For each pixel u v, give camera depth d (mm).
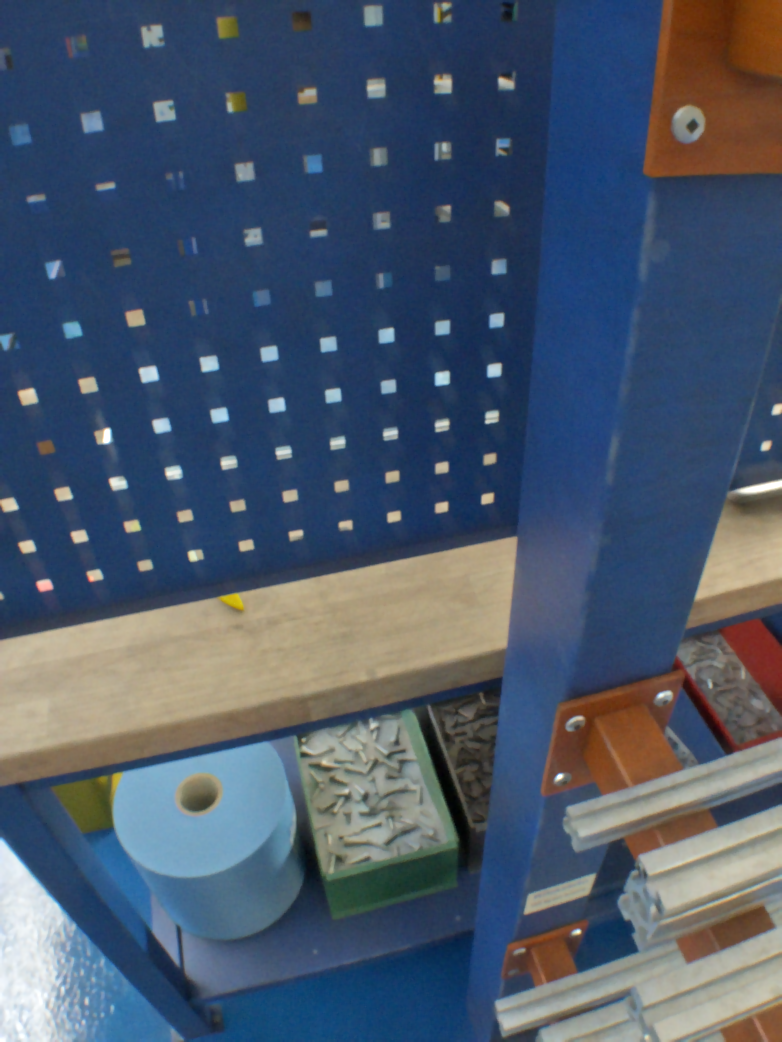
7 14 311
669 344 322
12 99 336
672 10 226
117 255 2577
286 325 458
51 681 629
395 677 634
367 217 429
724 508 788
